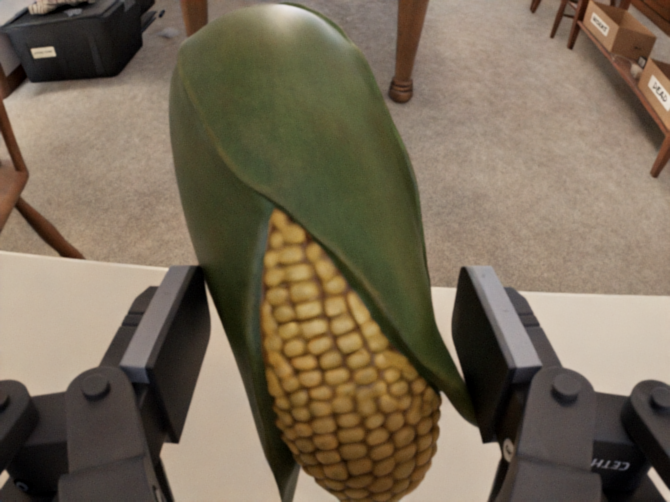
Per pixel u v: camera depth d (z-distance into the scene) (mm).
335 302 90
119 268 281
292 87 98
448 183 1471
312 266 92
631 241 1349
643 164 1644
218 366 242
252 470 206
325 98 100
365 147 101
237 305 95
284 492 104
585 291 1207
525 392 76
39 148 1522
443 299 279
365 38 2157
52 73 1818
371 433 91
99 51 1742
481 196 1440
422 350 93
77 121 1633
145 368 75
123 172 1443
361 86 112
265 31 104
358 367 91
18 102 1749
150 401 76
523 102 1855
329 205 92
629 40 1853
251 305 93
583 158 1627
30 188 1379
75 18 1587
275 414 98
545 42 2353
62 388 224
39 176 1422
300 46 105
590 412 64
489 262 1264
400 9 1475
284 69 100
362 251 93
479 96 1856
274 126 94
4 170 764
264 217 92
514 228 1357
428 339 95
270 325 93
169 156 1500
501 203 1425
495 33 2353
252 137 93
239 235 94
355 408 91
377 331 92
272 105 95
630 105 1972
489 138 1653
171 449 209
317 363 91
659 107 1543
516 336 84
